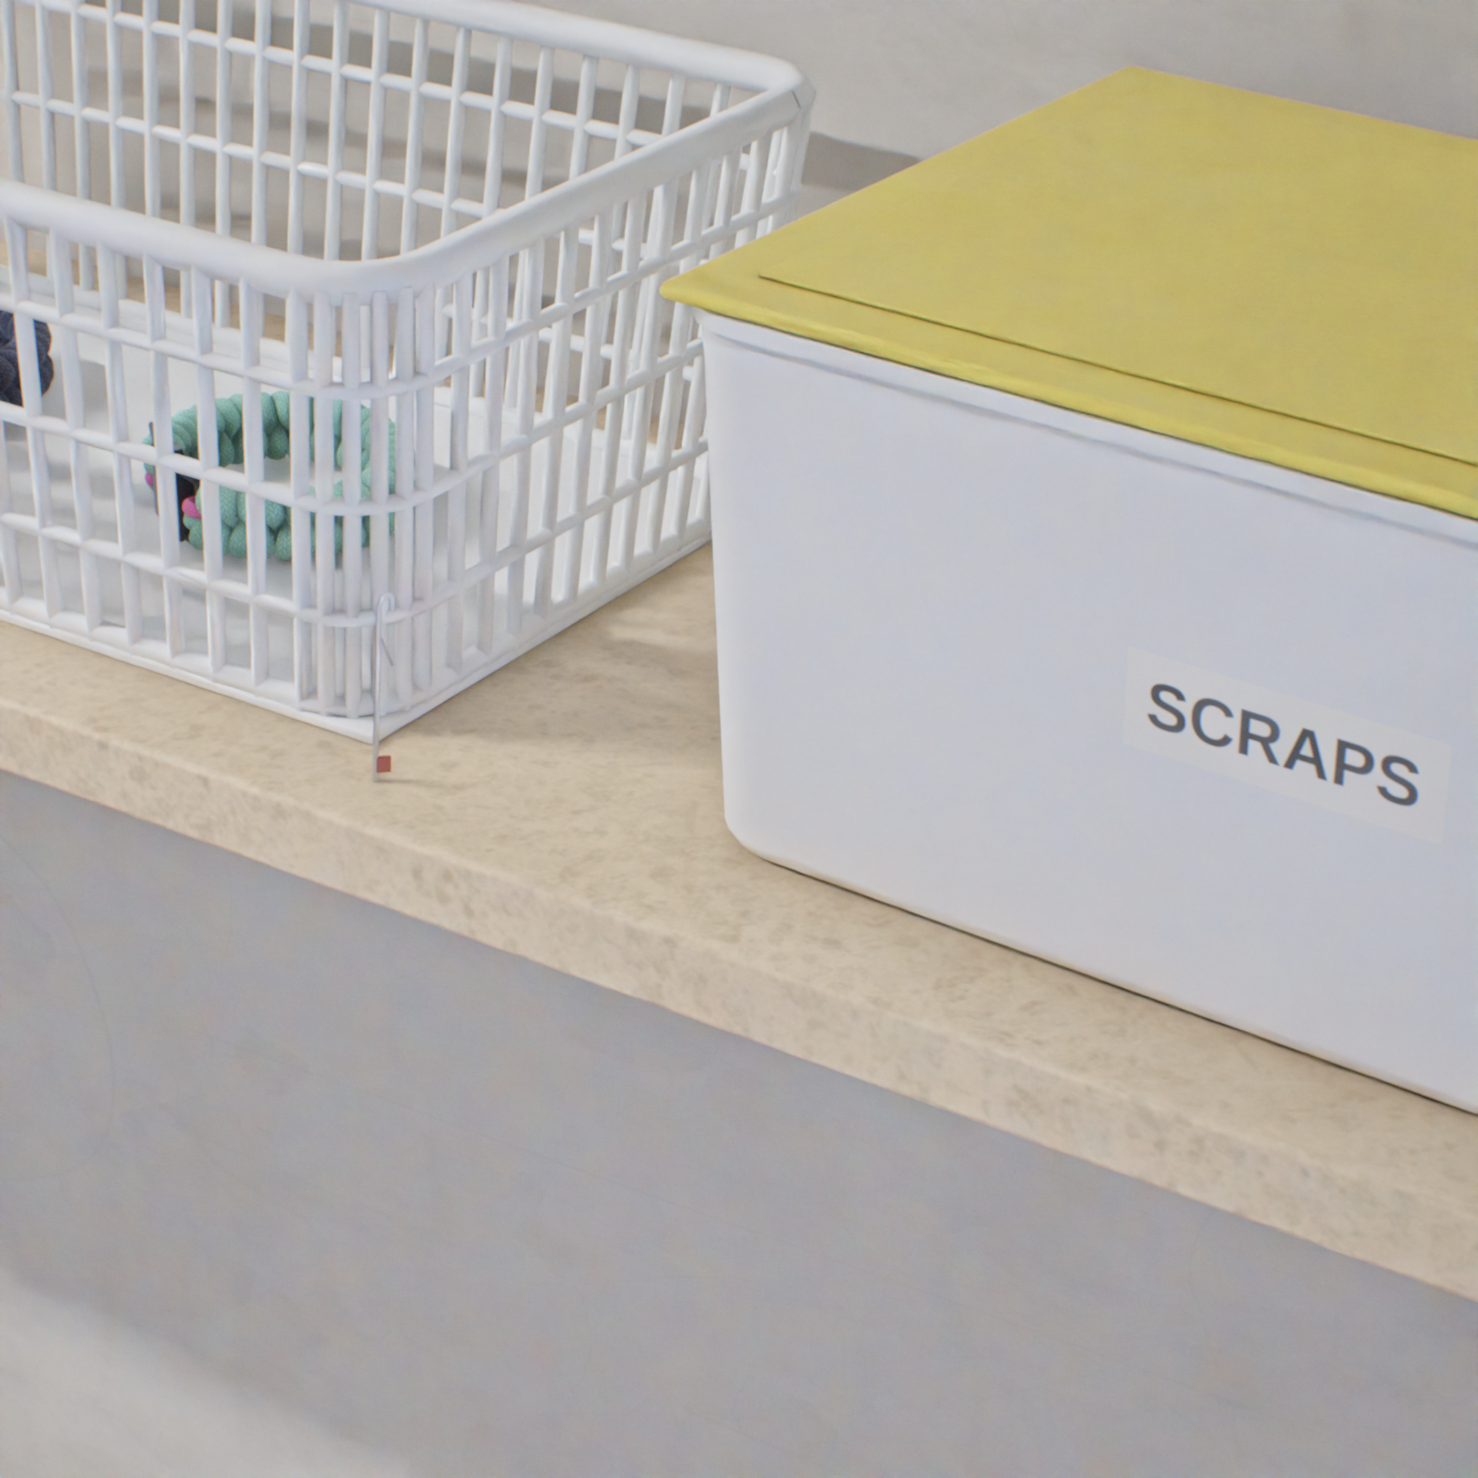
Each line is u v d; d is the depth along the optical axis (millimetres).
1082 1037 777
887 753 802
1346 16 914
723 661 822
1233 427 719
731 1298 1192
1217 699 745
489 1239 1244
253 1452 1354
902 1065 789
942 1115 1115
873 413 767
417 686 898
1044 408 739
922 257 796
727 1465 1221
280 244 1133
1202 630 741
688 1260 1196
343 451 854
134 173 1155
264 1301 1320
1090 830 778
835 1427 1187
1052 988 795
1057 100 899
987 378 744
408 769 877
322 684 888
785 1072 1143
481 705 907
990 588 768
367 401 1069
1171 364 744
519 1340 1254
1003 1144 1106
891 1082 792
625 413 1033
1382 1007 752
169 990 1287
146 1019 1299
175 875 1264
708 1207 1182
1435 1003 744
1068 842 783
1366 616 717
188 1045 1292
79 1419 1405
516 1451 1275
